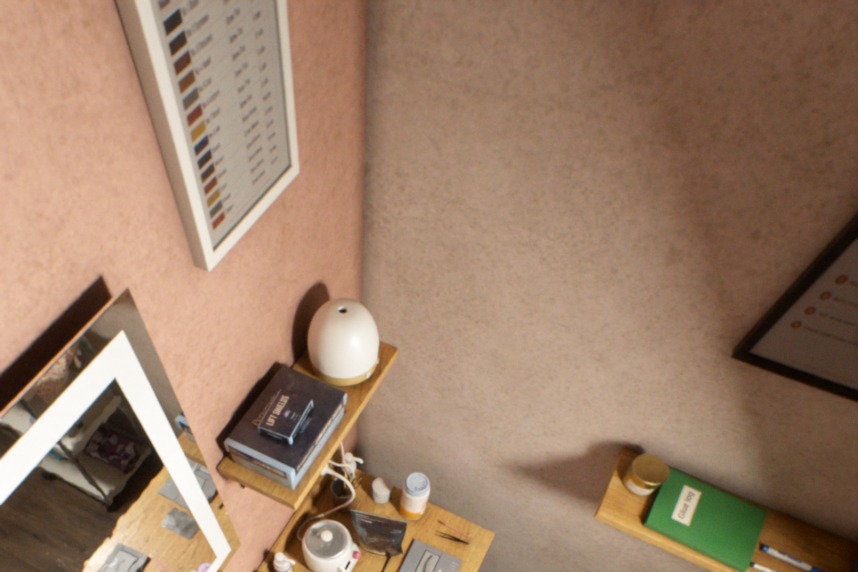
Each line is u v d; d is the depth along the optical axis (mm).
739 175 709
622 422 1127
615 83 692
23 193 446
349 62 766
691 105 677
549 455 1319
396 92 817
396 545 1391
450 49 744
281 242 810
